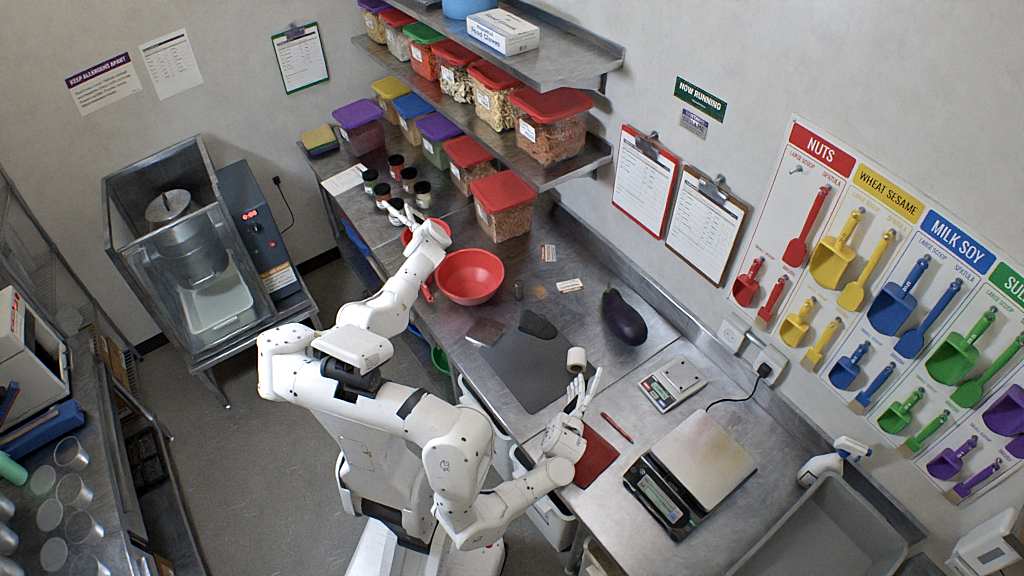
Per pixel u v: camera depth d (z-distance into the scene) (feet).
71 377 5.609
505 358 5.736
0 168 5.630
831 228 3.749
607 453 4.931
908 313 3.366
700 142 4.555
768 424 5.142
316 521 7.301
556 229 7.094
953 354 3.168
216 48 6.919
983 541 3.127
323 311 9.991
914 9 2.518
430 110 8.052
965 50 2.373
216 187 6.278
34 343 5.001
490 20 4.956
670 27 4.197
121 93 6.391
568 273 6.567
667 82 4.537
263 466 7.856
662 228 5.428
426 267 4.850
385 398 3.306
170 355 9.251
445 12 5.582
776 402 5.058
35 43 5.180
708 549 4.331
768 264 4.465
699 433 4.622
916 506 3.989
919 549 4.094
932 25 2.473
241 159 8.293
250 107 7.841
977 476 3.218
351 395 3.371
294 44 7.564
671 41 4.266
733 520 4.496
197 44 6.702
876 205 3.333
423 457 3.235
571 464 4.354
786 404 4.942
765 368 4.855
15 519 4.298
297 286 8.242
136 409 7.238
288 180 9.108
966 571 3.315
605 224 6.384
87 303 7.864
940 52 2.510
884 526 3.877
